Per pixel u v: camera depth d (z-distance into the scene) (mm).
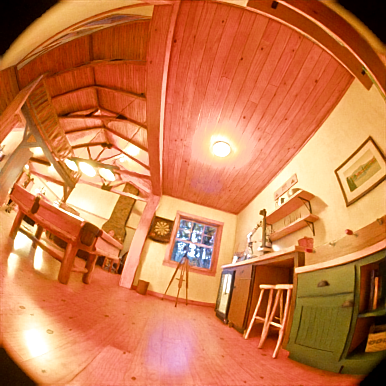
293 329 596
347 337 223
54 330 307
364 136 721
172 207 3856
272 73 1131
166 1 390
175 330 1101
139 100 4023
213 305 2872
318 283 602
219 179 3025
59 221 1171
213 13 624
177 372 416
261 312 1234
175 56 1169
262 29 685
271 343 852
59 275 1056
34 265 918
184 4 526
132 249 3037
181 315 1740
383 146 498
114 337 604
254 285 1378
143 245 3135
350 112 855
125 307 1363
